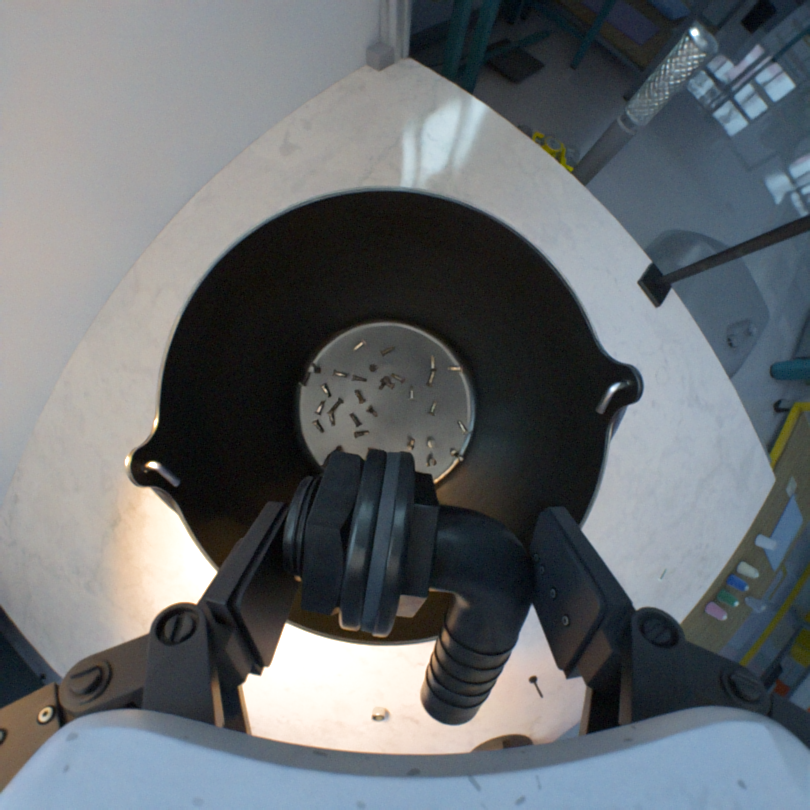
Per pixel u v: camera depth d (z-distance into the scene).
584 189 0.417
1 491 0.376
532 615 0.423
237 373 0.270
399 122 0.406
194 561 0.406
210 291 0.195
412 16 0.879
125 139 0.241
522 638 0.424
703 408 0.429
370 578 0.058
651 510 0.428
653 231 1.145
